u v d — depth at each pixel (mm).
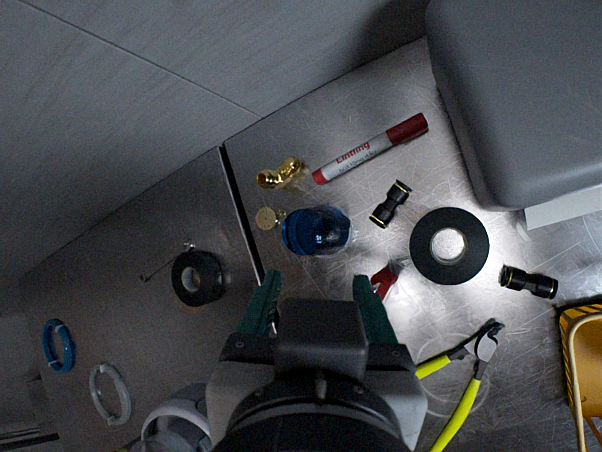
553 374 272
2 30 166
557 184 175
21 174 322
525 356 284
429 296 326
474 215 291
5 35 170
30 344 1291
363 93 354
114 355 547
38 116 251
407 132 321
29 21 169
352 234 361
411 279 334
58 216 470
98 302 562
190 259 434
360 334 111
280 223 398
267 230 401
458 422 297
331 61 334
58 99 242
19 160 297
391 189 325
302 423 79
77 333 602
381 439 78
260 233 409
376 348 138
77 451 633
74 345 610
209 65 279
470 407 294
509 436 287
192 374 463
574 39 165
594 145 163
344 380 106
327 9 255
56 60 205
